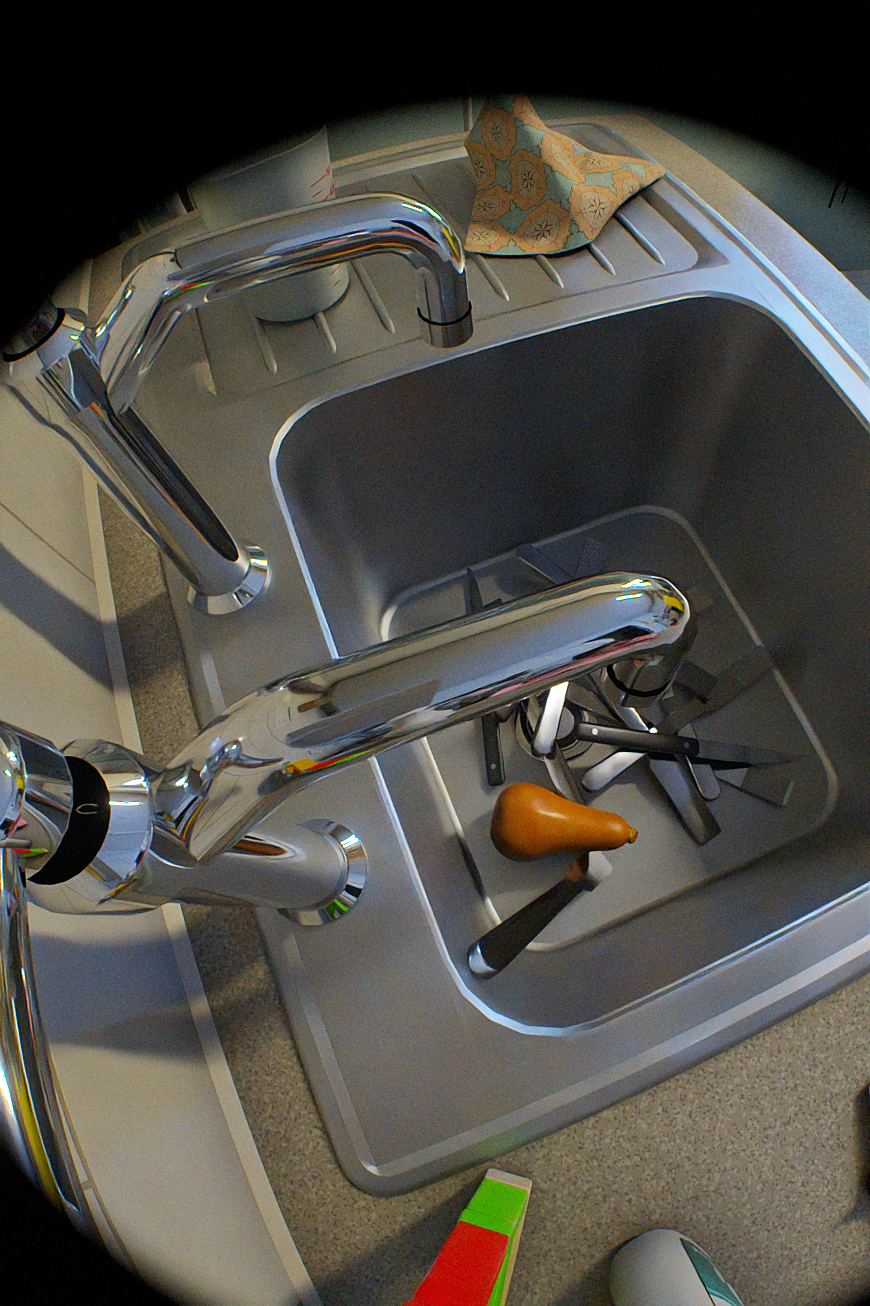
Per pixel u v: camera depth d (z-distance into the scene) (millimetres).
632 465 547
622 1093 246
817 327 380
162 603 319
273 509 333
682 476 563
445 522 518
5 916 79
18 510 255
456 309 215
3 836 83
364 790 286
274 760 112
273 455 347
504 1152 241
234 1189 221
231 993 261
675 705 539
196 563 275
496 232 412
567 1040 254
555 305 382
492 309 389
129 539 332
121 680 303
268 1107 247
